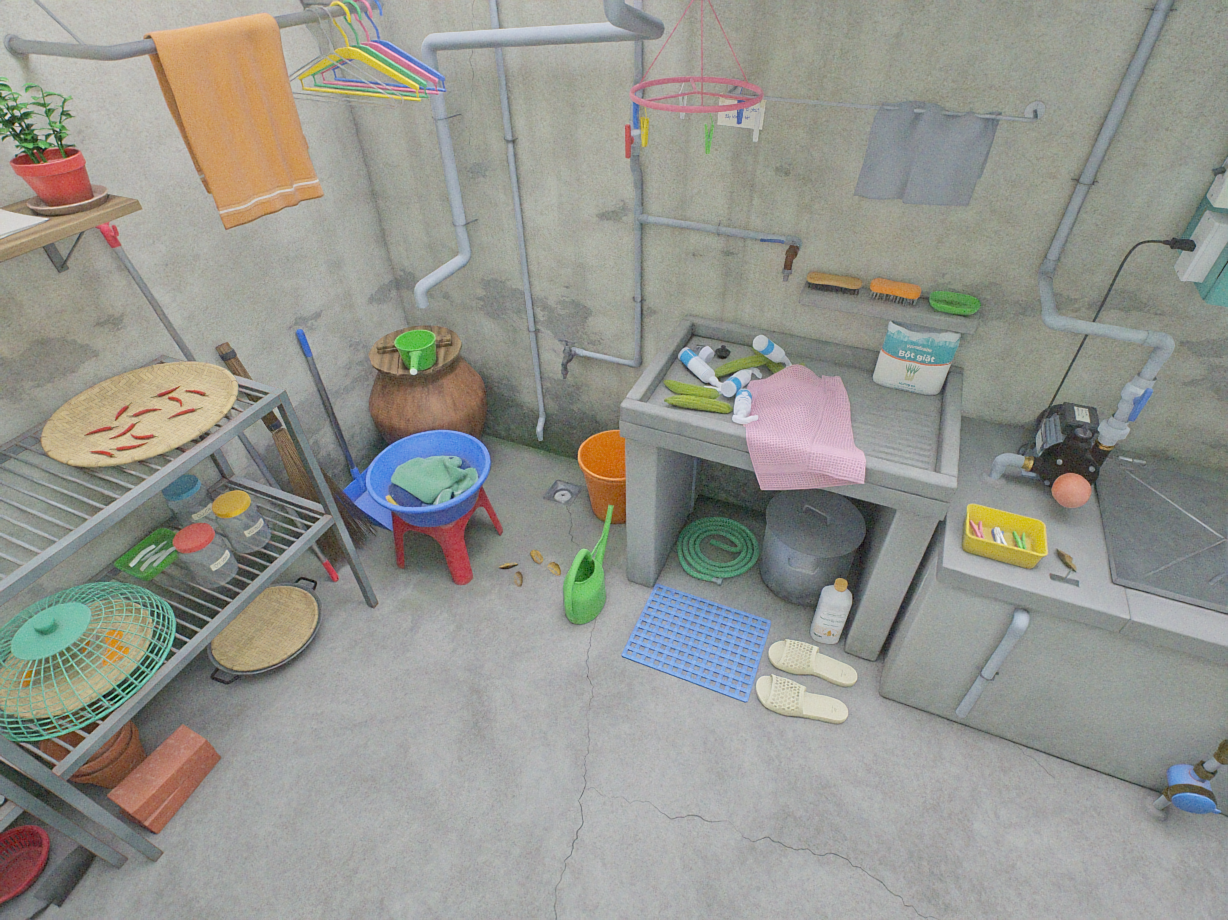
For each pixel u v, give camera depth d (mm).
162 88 1380
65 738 1718
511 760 1837
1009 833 1682
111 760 1710
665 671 2034
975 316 1723
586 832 1694
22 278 1459
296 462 2152
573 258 2184
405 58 1848
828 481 1632
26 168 1288
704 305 2099
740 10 1565
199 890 1604
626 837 1684
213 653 2012
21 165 1286
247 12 1771
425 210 2304
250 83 1517
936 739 1870
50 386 1563
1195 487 1697
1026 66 1421
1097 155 1443
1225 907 1555
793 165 1733
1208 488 1693
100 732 1434
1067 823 1698
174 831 1706
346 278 2333
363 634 2156
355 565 2084
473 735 1893
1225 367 1627
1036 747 1831
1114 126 1402
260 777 1809
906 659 1818
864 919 1544
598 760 1834
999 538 1567
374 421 2453
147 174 1642
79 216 1342
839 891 1588
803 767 1814
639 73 1721
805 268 1893
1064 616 1491
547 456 2830
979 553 1554
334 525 1961
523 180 2077
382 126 2160
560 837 1686
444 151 2037
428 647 2116
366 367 2542
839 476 1591
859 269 1833
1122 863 1627
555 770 1815
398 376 2297
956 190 1527
